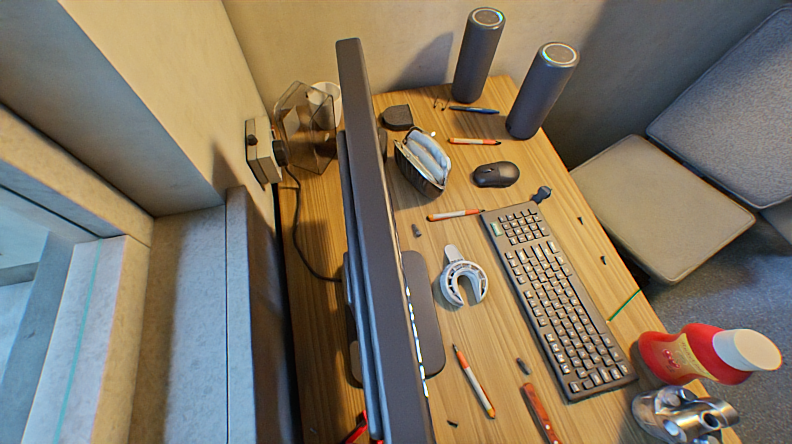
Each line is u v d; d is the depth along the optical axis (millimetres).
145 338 381
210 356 371
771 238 1539
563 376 584
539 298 648
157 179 394
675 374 552
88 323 344
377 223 274
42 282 416
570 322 628
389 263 258
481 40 753
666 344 558
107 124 315
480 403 579
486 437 555
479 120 896
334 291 676
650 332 596
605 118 1329
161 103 335
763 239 1537
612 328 638
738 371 466
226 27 669
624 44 1010
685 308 1389
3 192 300
